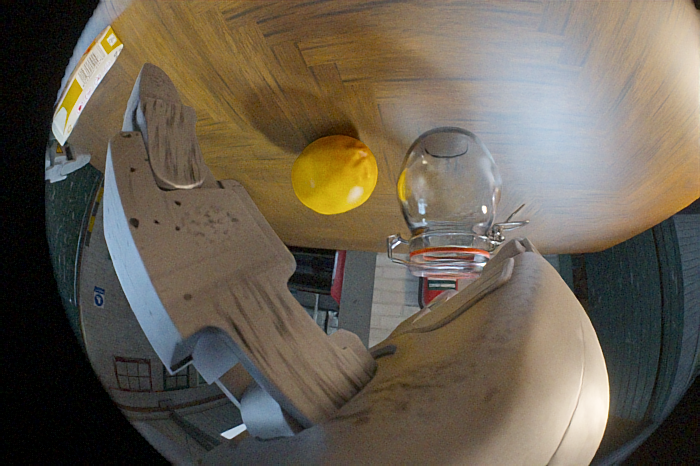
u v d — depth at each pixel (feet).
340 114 0.682
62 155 0.240
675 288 3.158
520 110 0.603
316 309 15.127
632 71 0.400
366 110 0.662
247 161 0.955
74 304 3.215
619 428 3.151
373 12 0.405
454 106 0.623
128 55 0.394
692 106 0.391
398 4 0.388
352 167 0.651
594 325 5.959
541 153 0.762
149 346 7.039
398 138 0.768
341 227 1.714
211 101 0.624
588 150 0.708
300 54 0.496
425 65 0.514
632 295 4.579
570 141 0.683
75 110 0.229
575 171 0.834
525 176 0.907
